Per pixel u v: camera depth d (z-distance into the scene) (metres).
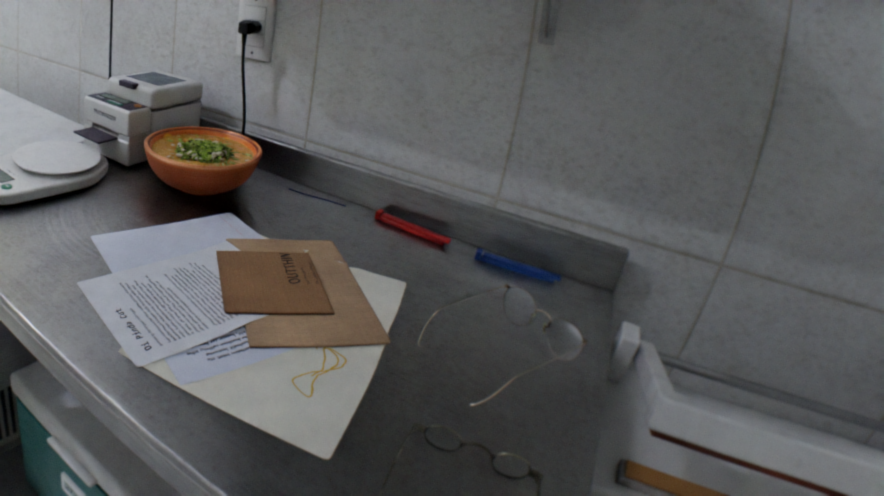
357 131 0.782
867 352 0.222
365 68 0.761
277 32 0.875
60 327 0.472
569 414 0.321
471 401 0.360
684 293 0.425
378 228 0.688
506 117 0.608
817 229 0.295
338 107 0.804
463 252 0.613
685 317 0.421
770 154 0.347
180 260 0.604
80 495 0.707
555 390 0.352
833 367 0.253
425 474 0.295
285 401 0.383
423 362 0.418
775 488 0.190
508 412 0.340
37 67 1.478
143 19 1.123
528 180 0.589
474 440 0.318
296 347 0.449
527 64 0.580
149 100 0.892
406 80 0.713
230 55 0.958
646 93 0.467
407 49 0.707
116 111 0.877
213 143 0.821
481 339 0.440
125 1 1.160
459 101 0.656
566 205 0.551
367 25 0.750
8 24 1.582
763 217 0.352
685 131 0.431
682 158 0.435
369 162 0.771
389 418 0.355
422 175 0.707
